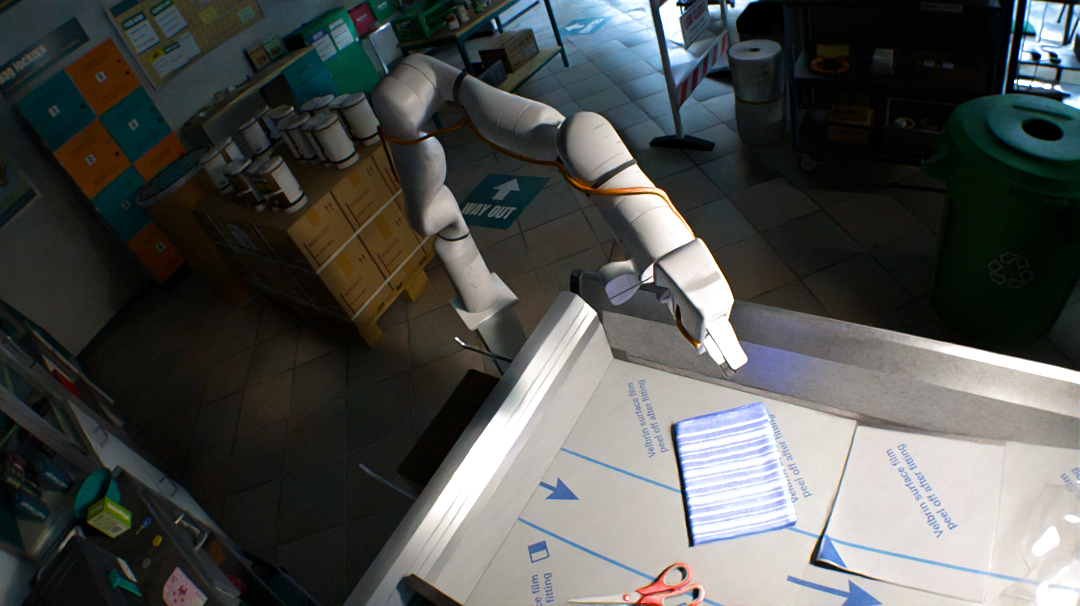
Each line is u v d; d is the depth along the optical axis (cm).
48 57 290.7
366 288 248.2
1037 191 114.4
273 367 273.3
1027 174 116.6
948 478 72.4
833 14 231.9
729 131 301.1
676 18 455.7
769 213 244.2
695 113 325.4
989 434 72.5
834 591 69.7
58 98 276.0
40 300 323.1
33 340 198.0
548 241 276.5
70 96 282.4
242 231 241.6
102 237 357.0
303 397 250.0
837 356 80.4
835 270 209.8
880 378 77.8
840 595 68.9
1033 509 62.1
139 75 352.4
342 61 470.9
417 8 362.0
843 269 208.8
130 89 316.0
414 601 75.1
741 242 236.6
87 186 306.7
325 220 222.5
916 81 195.3
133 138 326.9
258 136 278.4
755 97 265.1
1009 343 156.1
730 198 259.5
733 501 84.5
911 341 73.0
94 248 353.1
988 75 169.7
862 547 72.3
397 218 254.6
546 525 92.4
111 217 325.8
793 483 84.2
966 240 147.1
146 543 101.1
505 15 565.8
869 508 75.9
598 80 399.2
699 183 274.6
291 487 213.5
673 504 88.4
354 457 215.6
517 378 92.6
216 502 218.7
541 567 87.2
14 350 154.1
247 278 304.7
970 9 157.1
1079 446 63.0
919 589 63.7
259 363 279.7
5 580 95.3
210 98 407.6
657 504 89.3
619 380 109.6
